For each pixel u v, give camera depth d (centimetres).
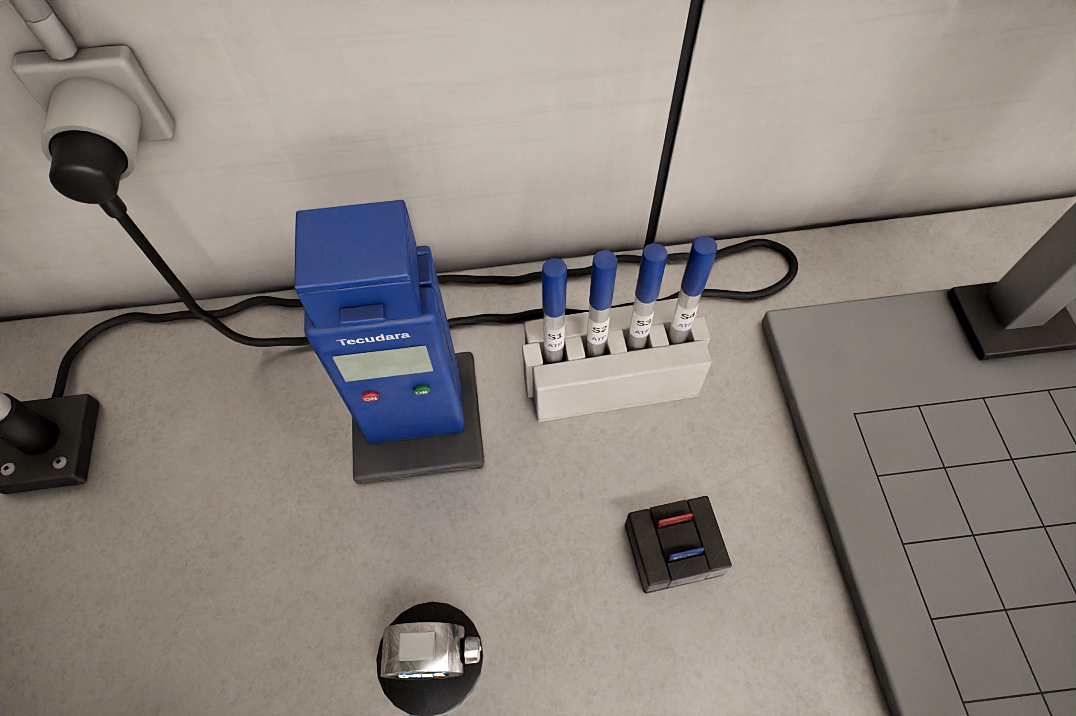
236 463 58.6
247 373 62.3
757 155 60.2
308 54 46.6
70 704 50.8
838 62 52.9
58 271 61.5
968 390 58.8
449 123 52.9
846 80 54.5
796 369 59.8
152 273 63.2
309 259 39.8
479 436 58.2
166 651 52.2
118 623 53.2
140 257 61.2
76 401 59.3
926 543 53.3
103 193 43.6
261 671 51.5
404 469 56.9
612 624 52.6
